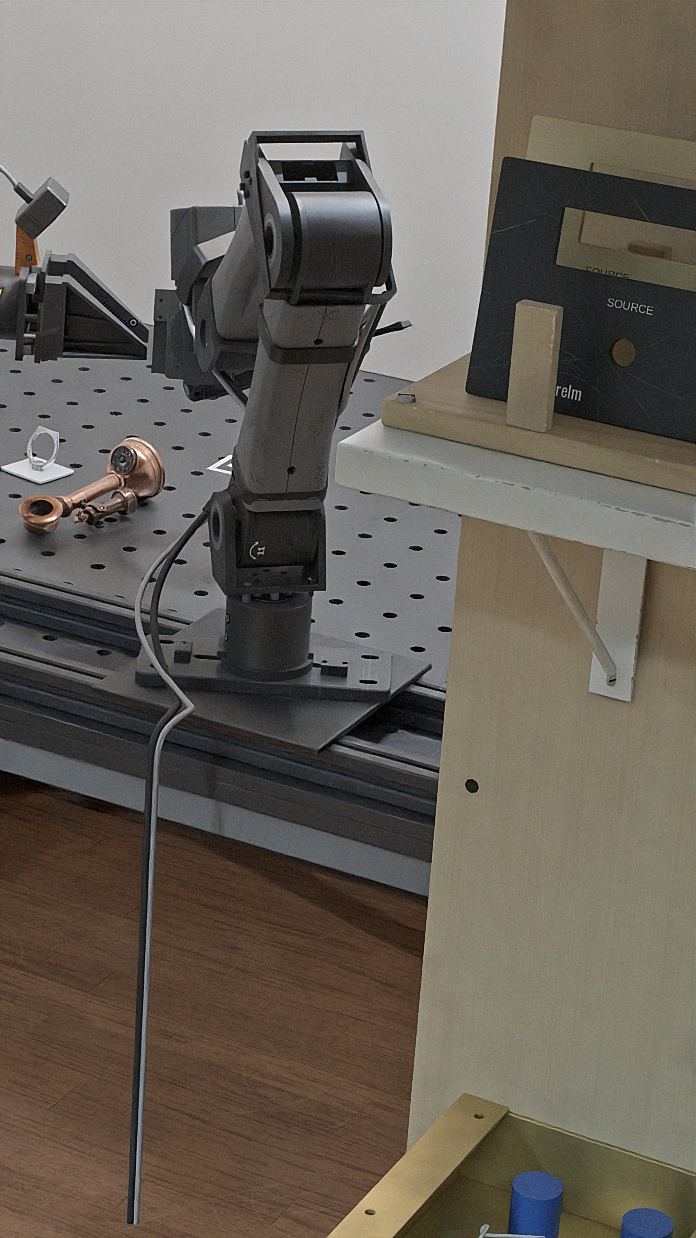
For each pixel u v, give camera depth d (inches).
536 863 55.79
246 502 80.45
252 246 78.16
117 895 134.31
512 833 55.83
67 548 95.92
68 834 139.84
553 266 45.88
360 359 77.88
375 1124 117.36
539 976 56.60
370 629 91.07
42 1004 124.53
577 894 55.58
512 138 51.15
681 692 53.10
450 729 55.74
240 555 81.69
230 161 116.50
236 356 83.86
